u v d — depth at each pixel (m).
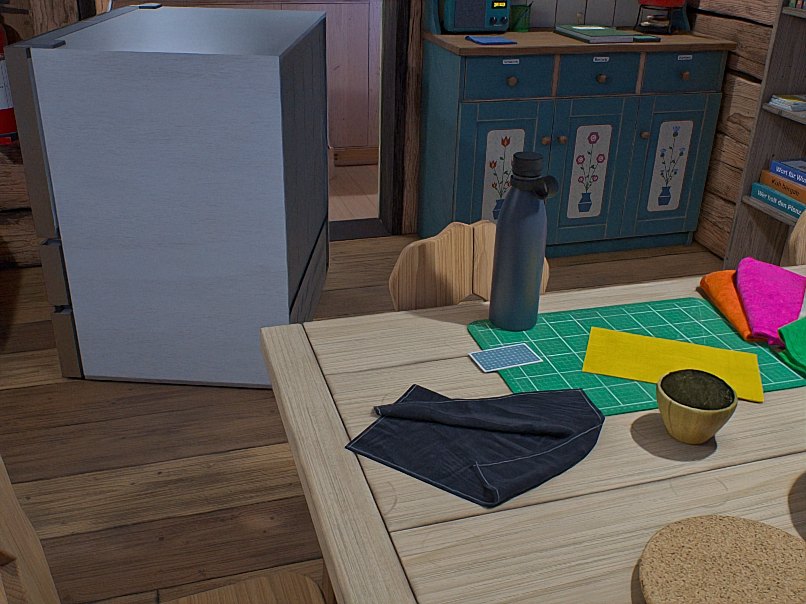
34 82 2.163
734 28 3.331
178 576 1.847
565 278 3.362
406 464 1.011
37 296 3.084
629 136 3.348
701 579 0.825
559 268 3.451
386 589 0.829
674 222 3.605
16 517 0.963
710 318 1.384
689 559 0.850
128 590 1.805
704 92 3.382
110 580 1.829
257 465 2.214
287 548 1.937
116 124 2.185
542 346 1.282
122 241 2.335
